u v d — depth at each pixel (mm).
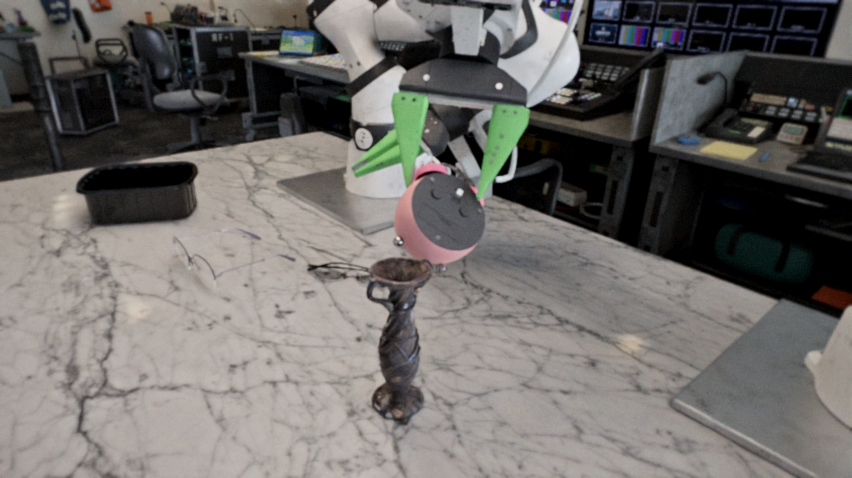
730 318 703
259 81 4639
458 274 793
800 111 2196
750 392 555
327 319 677
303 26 8551
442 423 520
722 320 699
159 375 573
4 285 732
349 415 527
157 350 612
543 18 732
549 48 725
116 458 472
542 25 728
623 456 489
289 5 8412
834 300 2249
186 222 940
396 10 907
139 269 782
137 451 480
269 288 743
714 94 2325
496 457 484
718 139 2206
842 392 524
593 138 2277
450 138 755
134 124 5308
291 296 725
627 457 488
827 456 479
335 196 1042
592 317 697
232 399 543
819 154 1980
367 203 1012
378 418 524
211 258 819
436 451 488
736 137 2163
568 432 514
